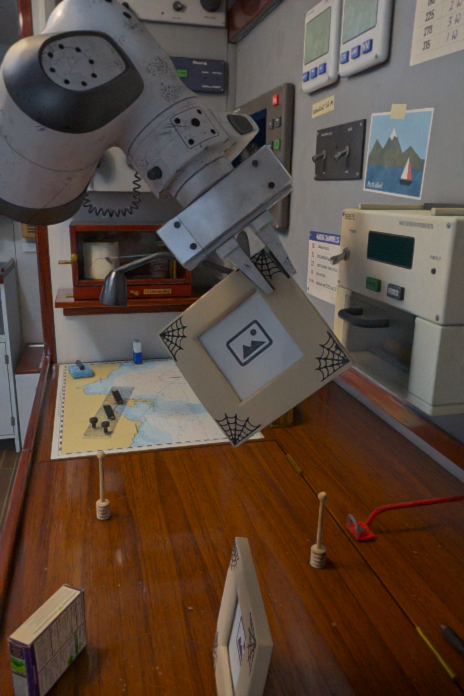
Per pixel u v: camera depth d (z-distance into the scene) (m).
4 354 2.661
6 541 0.758
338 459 1.063
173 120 0.484
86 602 0.686
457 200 0.561
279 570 0.750
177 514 0.874
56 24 0.468
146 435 1.150
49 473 0.991
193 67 1.291
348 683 0.580
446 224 0.430
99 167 1.313
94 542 0.802
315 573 0.745
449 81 0.563
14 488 0.891
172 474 0.996
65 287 1.562
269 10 1.067
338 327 0.632
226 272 1.088
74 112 0.427
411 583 0.729
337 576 0.740
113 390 1.373
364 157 0.742
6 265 2.688
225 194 0.512
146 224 1.414
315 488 0.958
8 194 0.506
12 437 2.779
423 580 0.736
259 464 1.038
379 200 0.710
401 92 0.649
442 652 0.621
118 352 1.649
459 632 0.650
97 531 0.827
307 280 0.958
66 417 1.232
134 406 1.301
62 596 0.592
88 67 0.436
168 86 0.492
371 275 0.552
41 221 0.536
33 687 0.540
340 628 0.652
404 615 0.674
